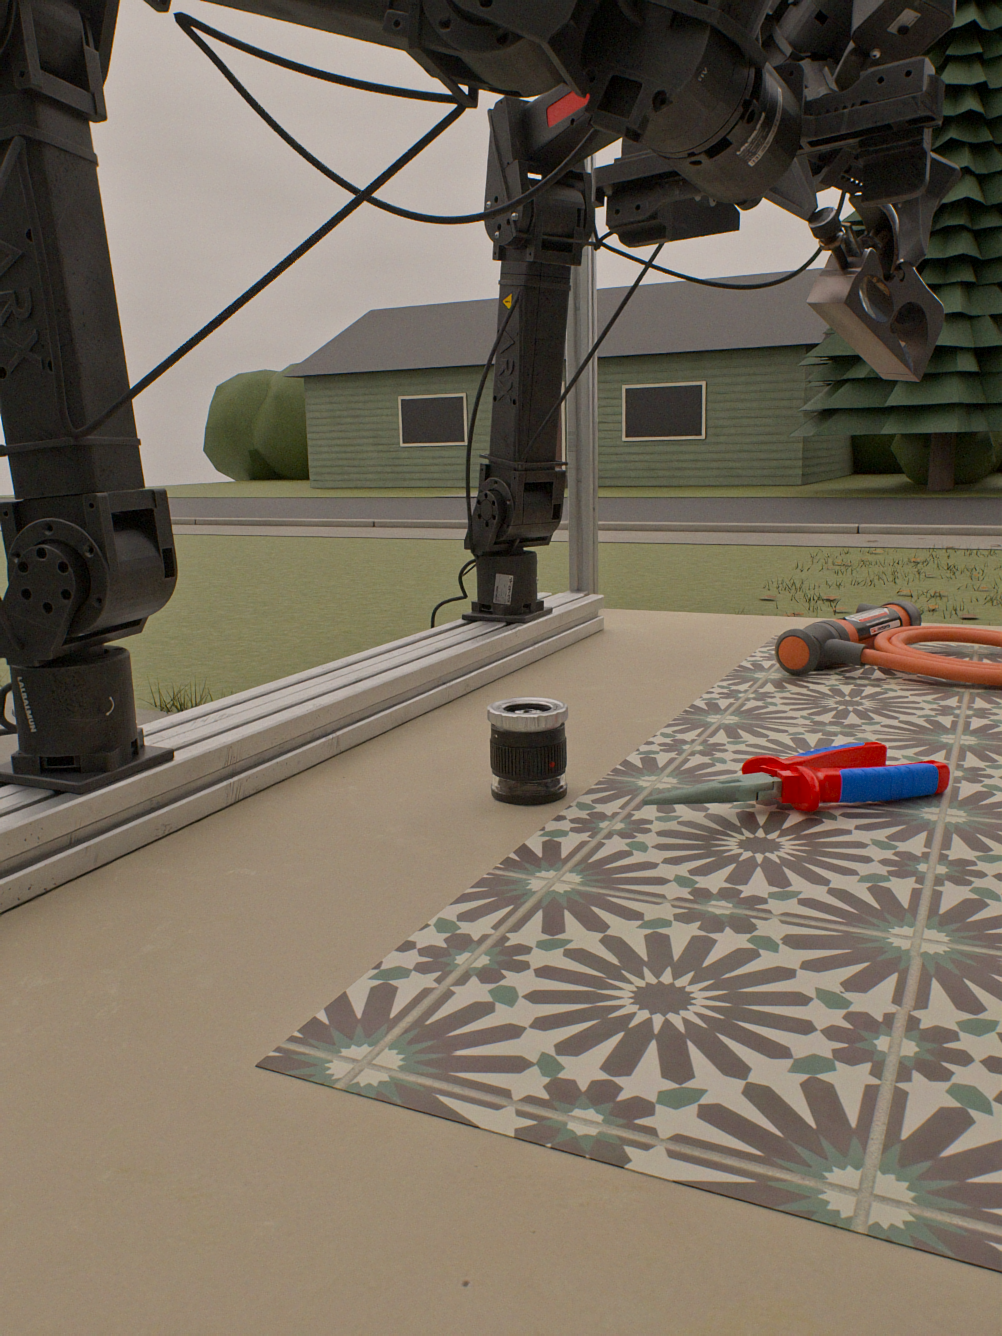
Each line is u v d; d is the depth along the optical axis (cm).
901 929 46.3
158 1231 29.5
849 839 56.8
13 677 56.0
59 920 49.4
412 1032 39.1
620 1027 39.1
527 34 41.7
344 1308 26.7
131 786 57.1
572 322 129.8
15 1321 26.5
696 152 45.8
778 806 62.1
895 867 52.9
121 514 57.2
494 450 102.1
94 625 53.8
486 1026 39.4
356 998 41.6
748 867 53.4
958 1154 31.7
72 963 45.2
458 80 48.5
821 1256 28.0
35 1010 41.4
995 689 89.2
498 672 97.8
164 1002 41.8
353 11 44.9
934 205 66.9
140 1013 41.0
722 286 93.0
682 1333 25.7
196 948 46.3
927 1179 30.7
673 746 74.9
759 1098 34.7
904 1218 29.2
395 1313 26.5
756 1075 35.9
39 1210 30.4
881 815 60.2
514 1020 39.7
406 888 52.1
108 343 54.4
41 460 53.0
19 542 53.8
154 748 60.7
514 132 91.9
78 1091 36.1
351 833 59.7
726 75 42.6
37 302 51.3
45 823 52.1
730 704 86.4
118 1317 26.6
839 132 48.6
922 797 63.1
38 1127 34.2
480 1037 38.6
